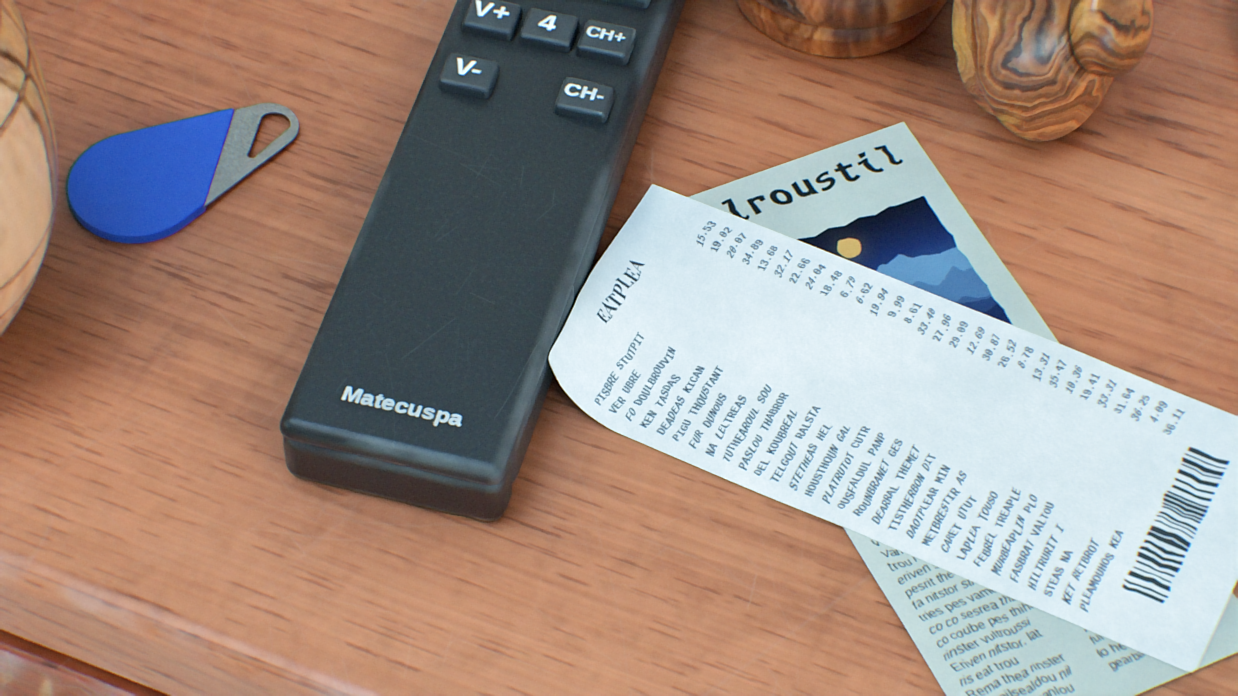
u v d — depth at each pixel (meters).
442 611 0.620
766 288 0.673
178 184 0.687
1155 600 0.623
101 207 0.681
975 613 0.621
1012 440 0.648
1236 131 0.707
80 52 0.716
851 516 0.635
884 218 0.687
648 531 0.633
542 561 0.628
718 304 0.670
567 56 0.689
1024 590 0.624
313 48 0.718
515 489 0.639
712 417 0.651
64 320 0.666
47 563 0.626
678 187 0.693
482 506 0.627
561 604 0.622
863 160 0.698
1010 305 0.672
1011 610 0.622
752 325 0.667
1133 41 0.676
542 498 0.638
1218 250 0.684
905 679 0.612
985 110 0.695
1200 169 0.699
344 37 0.721
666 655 0.614
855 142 0.702
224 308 0.669
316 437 0.623
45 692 0.661
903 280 0.676
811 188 0.693
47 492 0.637
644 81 0.689
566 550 0.630
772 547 0.631
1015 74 0.674
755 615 0.621
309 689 0.610
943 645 0.616
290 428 0.624
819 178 0.695
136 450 0.644
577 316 0.657
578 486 0.640
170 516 0.634
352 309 0.642
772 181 0.694
